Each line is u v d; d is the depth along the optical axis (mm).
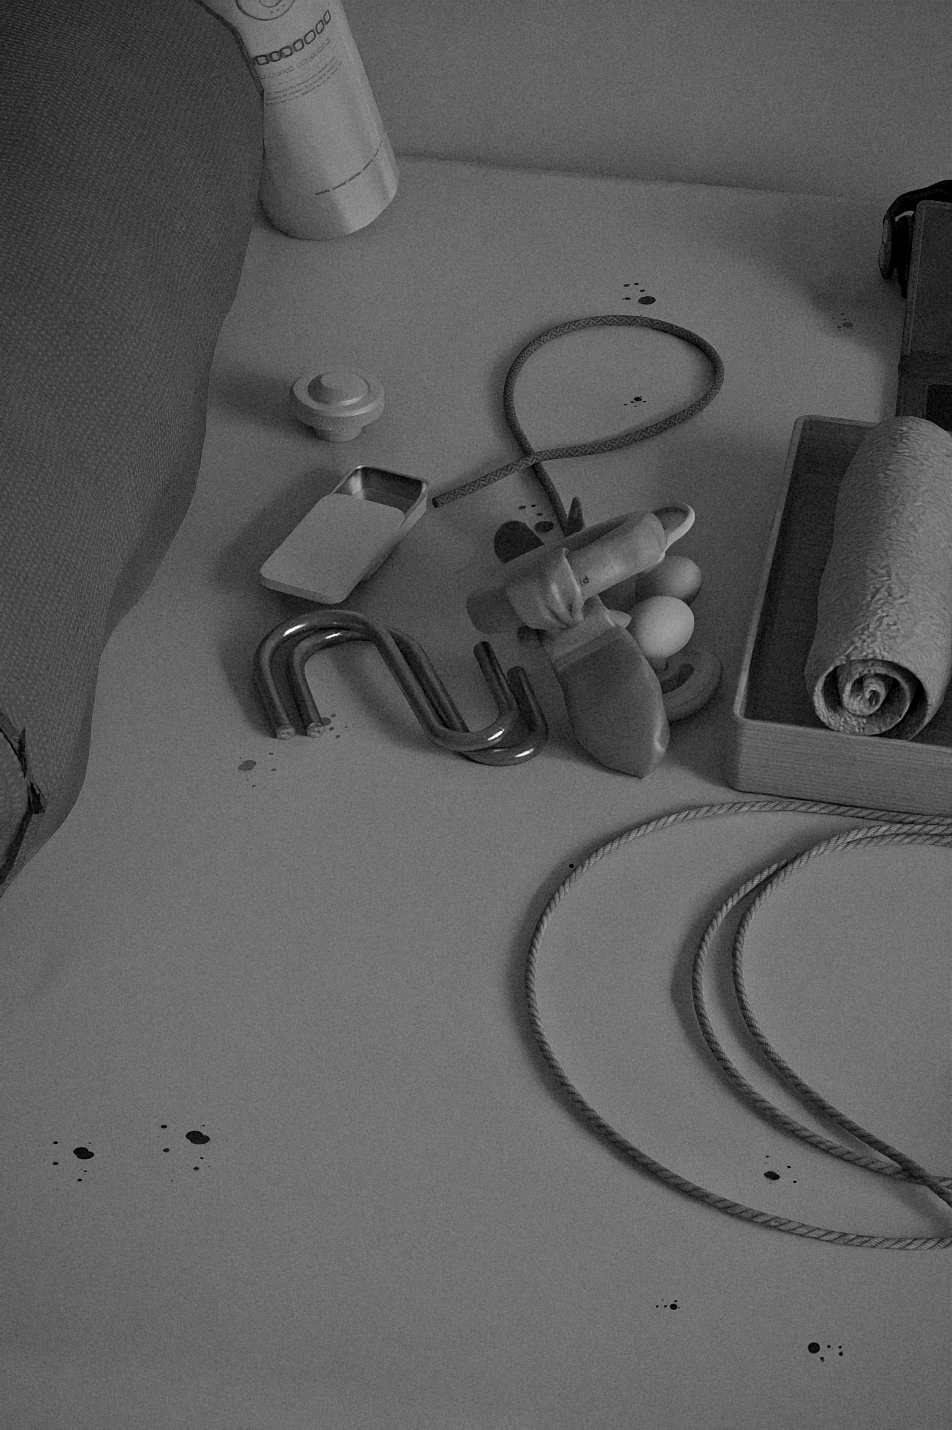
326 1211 822
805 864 942
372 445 1129
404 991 892
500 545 1069
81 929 911
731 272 1239
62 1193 825
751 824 957
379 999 889
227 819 954
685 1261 810
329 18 1164
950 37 1285
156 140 1036
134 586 977
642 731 966
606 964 903
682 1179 828
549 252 1249
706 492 1108
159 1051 870
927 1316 796
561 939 912
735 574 1067
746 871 938
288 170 1214
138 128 1030
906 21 1284
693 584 1028
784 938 914
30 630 860
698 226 1270
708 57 1310
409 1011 885
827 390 1167
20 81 1015
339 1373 777
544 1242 814
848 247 1258
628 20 1305
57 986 891
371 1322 791
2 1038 873
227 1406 772
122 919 915
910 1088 864
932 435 1053
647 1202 827
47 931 910
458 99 1342
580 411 1151
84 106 1017
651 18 1303
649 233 1264
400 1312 794
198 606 1045
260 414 1145
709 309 1215
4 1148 838
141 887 927
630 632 991
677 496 1106
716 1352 785
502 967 901
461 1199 826
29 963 899
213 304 1056
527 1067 868
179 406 997
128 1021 880
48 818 870
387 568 1065
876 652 952
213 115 1087
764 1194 830
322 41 1166
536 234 1261
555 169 1355
